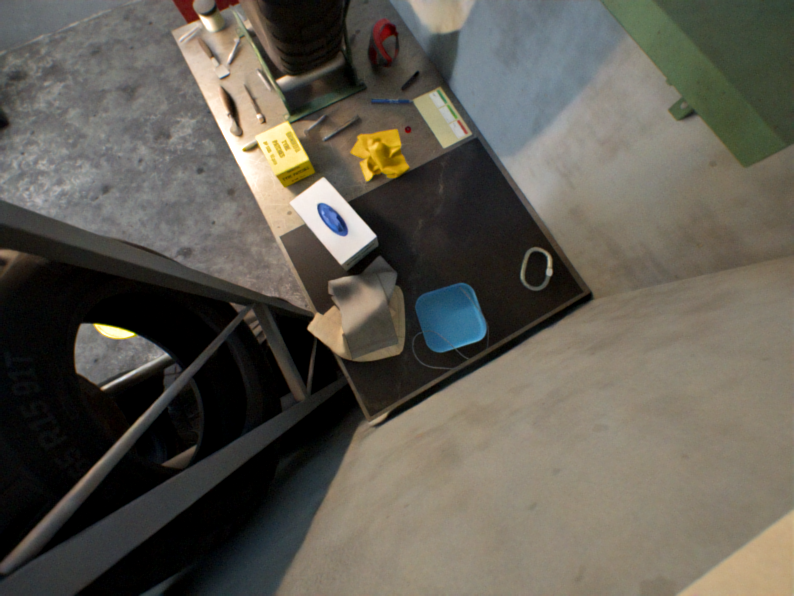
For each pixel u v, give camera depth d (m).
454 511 0.267
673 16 0.254
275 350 0.835
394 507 0.330
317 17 0.605
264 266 1.708
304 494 0.545
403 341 0.757
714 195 0.441
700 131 0.419
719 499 0.158
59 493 0.278
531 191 0.812
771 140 0.236
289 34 0.604
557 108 0.609
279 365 0.827
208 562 0.478
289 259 0.803
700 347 0.305
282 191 0.842
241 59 0.927
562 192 0.711
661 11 0.257
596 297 0.786
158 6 2.064
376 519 0.326
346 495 0.435
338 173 0.853
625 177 0.551
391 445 0.544
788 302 0.297
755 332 0.280
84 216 1.763
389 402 0.733
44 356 0.320
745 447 0.178
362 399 0.734
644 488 0.188
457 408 0.543
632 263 0.631
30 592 0.196
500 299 0.784
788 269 0.364
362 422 0.910
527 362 0.581
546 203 0.781
